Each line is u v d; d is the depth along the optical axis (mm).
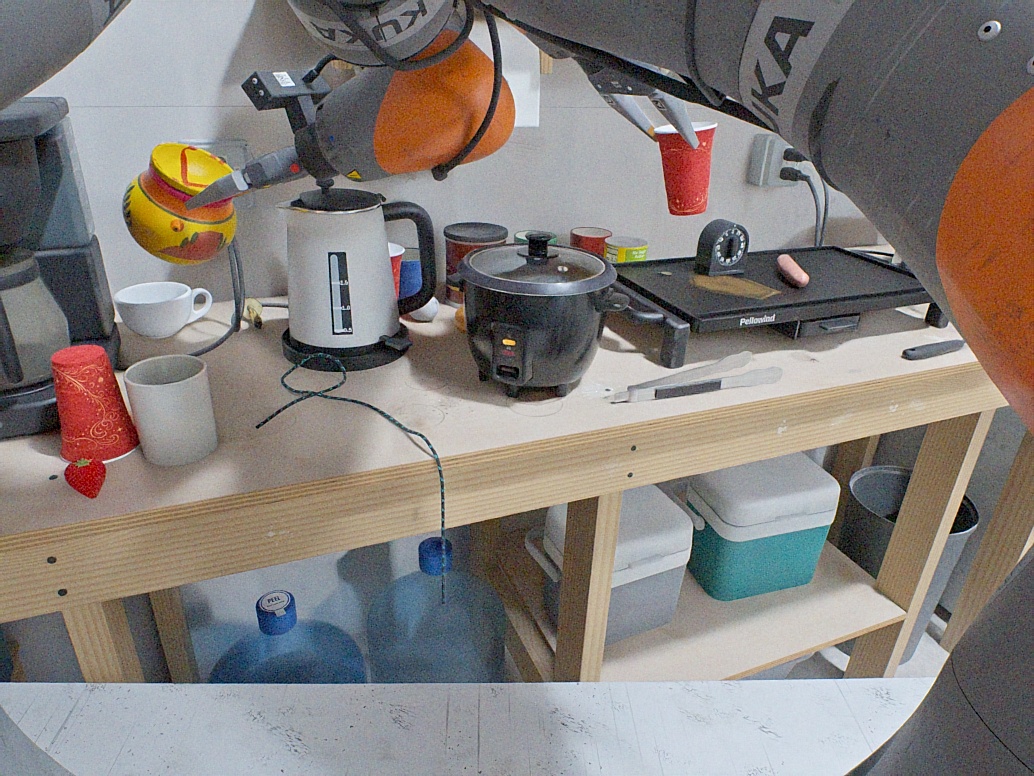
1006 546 1579
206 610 1451
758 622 1417
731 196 1519
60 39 279
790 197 1582
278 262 1214
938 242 239
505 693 536
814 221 1638
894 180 253
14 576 663
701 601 1465
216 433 779
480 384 947
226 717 506
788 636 1385
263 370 961
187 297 1038
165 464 739
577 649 1117
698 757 493
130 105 1035
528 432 836
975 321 232
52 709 505
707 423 934
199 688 528
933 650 1764
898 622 1481
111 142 1046
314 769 473
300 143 765
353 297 941
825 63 263
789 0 264
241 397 888
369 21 518
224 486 713
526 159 1307
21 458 743
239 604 1476
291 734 496
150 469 735
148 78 1030
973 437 1271
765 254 1334
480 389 934
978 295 226
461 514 839
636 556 1265
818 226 1396
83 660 772
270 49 1075
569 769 481
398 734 500
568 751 493
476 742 497
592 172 1369
